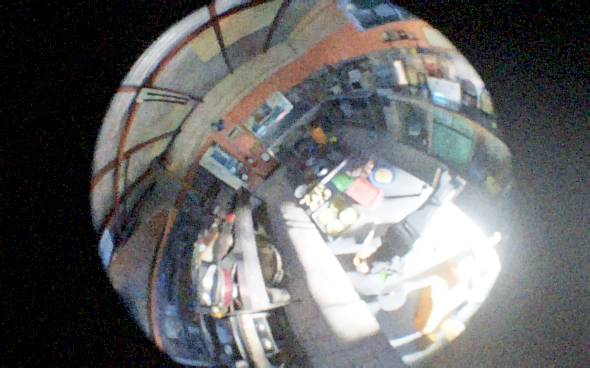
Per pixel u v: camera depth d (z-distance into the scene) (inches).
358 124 104.13
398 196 24.85
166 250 71.50
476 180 19.76
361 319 32.68
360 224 27.86
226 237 65.59
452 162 32.60
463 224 10.53
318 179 46.31
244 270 45.71
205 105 79.42
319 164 48.30
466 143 18.22
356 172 33.57
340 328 34.17
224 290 36.66
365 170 32.33
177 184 104.99
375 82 54.04
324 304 46.67
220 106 87.50
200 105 76.72
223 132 103.85
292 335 40.92
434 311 5.34
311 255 67.69
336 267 55.59
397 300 12.34
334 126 121.31
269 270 68.53
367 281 19.76
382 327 11.30
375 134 84.70
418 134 51.59
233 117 99.87
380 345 17.68
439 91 18.74
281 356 28.15
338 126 122.59
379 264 9.15
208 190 128.82
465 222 10.23
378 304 15.34
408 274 15.27
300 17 26.35
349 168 35.14
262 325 38.71
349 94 73.22
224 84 75.68
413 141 57.66
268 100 250.20
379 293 15.27
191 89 45.68
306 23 33.28
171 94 24.14
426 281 11.79
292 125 103.92
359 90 65.20
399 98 39.53
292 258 73.84
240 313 35.45
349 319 35.50
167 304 32.16
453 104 15.91
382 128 82.91
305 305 51.03
